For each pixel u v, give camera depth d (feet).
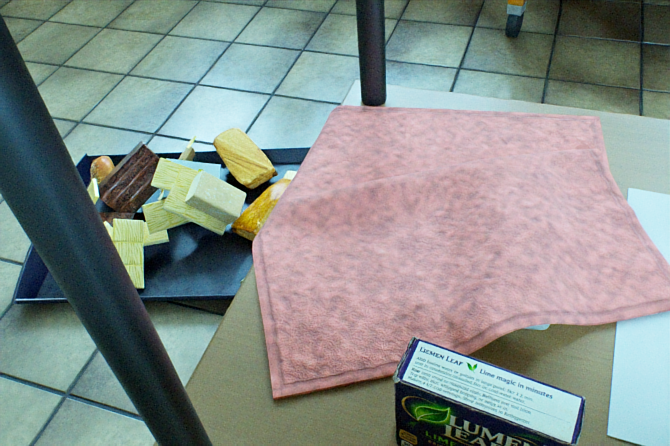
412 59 5.104
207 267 3.657
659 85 4.613
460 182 1.578
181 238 3.838
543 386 0.968
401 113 1.864
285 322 1.365
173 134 4.625
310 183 1.672
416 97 1.931
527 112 1.839
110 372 3.230
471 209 1.515
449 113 1.847
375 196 1.562
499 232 1.419
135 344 0.847
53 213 0.661
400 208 1.568
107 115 4.859
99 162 3.959
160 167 3.683
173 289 3.559
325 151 1.761
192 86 5.060
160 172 3.680
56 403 3.127
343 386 1.257
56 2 6.324
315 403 1.235
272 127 4.596
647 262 1.405
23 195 0.636
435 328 1.325
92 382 3.196
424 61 5.070
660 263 1.400
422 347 1.034
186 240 3.823
